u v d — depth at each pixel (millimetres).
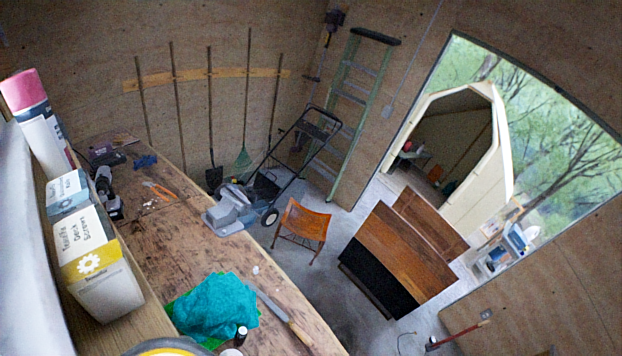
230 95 1445
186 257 829
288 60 1226
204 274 805
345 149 1776
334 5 686
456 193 1876
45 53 581
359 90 1201
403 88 906
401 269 1378
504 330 1204
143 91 1110
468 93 1065
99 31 614
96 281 204
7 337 132
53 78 744
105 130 1278
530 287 866
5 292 145
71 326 275
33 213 194
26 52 516
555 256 604
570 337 635
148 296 292
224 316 684
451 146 2300
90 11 481
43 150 261
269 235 2052
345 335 1731
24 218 174
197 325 709
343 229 2158
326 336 741
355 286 1901
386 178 2728
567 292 592
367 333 1746
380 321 1791
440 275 1129
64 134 883
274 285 799
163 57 945
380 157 1526
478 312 1409
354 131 1478
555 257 607
